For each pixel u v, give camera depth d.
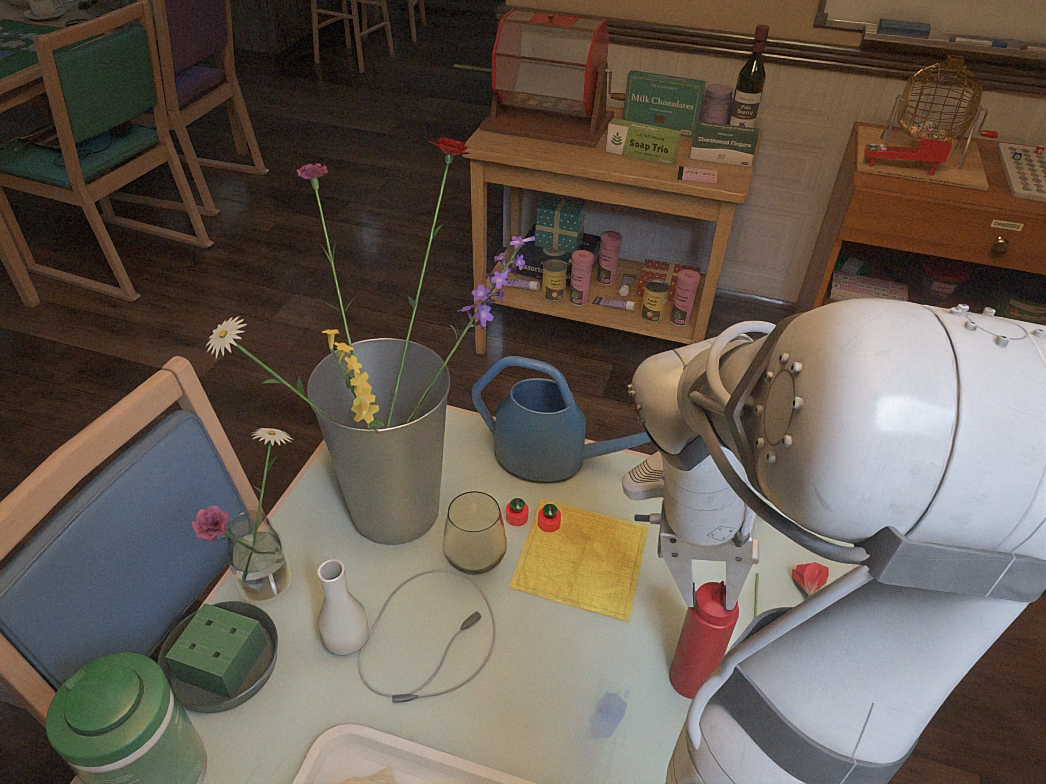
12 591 0.933
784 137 2.288
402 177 3.598
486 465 1.240
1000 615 0.282
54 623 0.985
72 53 2.314
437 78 4.557
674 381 0.571
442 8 5.604
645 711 0.941
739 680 0.351
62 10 2.926
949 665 0.300
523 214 2.739
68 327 2.697
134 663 0.784
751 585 1.080
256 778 0.874
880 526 0.261
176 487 1.148
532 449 1.164
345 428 0.929
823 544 0.288
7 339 2.640
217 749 0.897
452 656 0.990
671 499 0.685
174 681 0.954
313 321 2.751
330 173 3.614
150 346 2.627
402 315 2.789
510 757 0.897
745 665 0.372
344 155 3.760
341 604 0.933
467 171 3.658
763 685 0.355
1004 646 1.842
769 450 0.293
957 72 1.902
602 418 2.405
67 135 2.412
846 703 0.326
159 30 2.795
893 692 0.315
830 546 0.285
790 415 0.276
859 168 1.921
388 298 2.866
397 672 0.973
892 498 0.251
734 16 2.127
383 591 1.061
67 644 1.007
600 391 2.500
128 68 2.512
